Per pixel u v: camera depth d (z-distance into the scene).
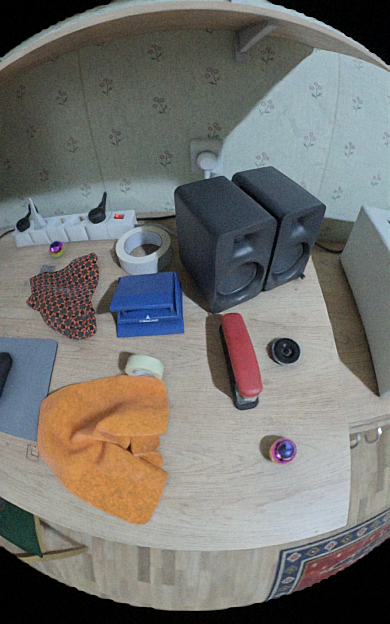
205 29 0.268
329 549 0.584
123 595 0.454
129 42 0.303
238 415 0.367
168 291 0.401
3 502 0.429
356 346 0.502
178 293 0.469
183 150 0.524
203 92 0.410
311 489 0.287
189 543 0.252
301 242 0.420
